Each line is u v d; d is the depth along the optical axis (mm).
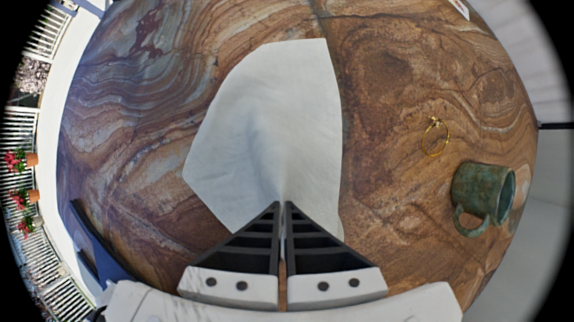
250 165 219
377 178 230
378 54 212
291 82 213
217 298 50
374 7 202
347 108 221
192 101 222
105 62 210
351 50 213
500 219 132
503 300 408
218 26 209
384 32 207
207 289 52
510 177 127
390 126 223
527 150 217
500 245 249
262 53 200
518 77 191
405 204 233
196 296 51
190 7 203
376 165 228
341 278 60
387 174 229
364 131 224
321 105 220
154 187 235
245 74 198
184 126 225
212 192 232
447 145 224
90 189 239
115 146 229
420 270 247
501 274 598
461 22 191
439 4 190
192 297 51
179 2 201
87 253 264
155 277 255
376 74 216
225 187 232
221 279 57
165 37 209
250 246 88
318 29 210
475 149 223
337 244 81
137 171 233
